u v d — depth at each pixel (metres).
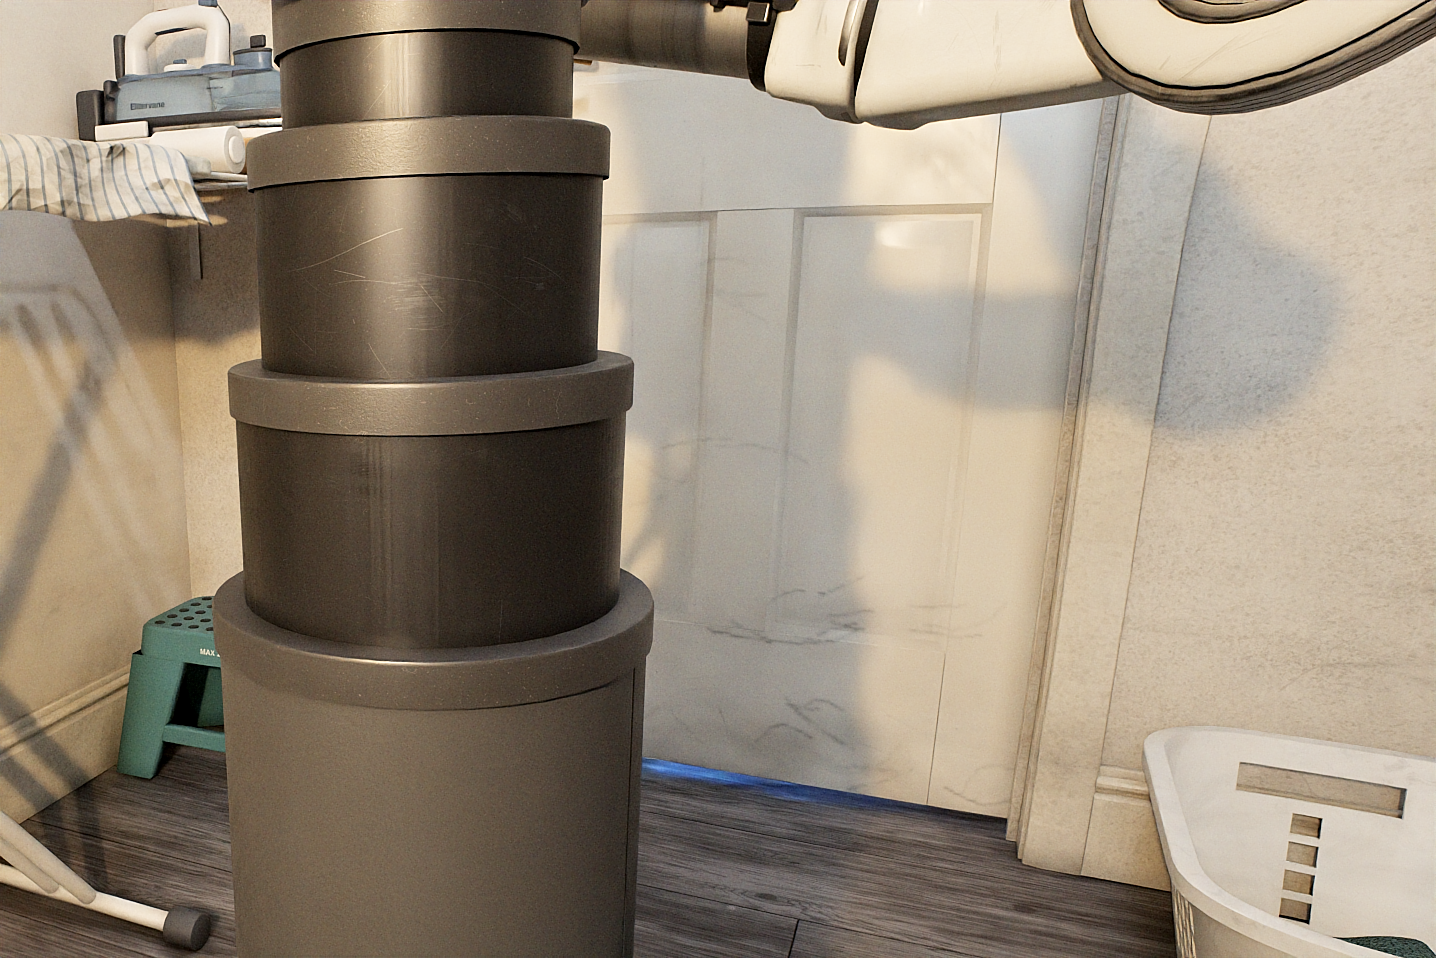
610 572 0.394
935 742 1.527
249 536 0.401
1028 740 1.440
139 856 1.515
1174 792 1.105
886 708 1.547
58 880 1.311
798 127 1.424
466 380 0.343
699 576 1.623
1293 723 1.264
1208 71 0.380
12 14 1.469
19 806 1.607
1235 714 1.286
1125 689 1.332
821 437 1.505
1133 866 1.357
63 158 0.984
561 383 0.351
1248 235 1.180
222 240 1.759
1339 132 1.140
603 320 1.601
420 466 0.350
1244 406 1.214
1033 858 1.413
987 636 1.465
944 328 1.407
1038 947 1.251
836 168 1.416
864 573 1.521
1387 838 1.189
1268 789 1.288
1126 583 1.291
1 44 1.458
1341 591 1.218
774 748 1.633
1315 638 1.237
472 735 0.363
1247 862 1.238
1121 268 1.223
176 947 1.312
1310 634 1.238
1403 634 1.209
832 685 1.573
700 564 1.618
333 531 0.365
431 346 0.351
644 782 1.682
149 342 1.789
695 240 1.523
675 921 1.333
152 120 1.512
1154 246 1.203
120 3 1.650
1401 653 1.213
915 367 1.432
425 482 0.352
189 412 1.868
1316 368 1.182
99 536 1.728
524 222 0.347
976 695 1.488
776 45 0.475
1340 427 1.186
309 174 0.349
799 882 1.405
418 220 0.341
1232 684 1.280
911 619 1.509
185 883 1.446
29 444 1.577
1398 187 1.134
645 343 1.582
